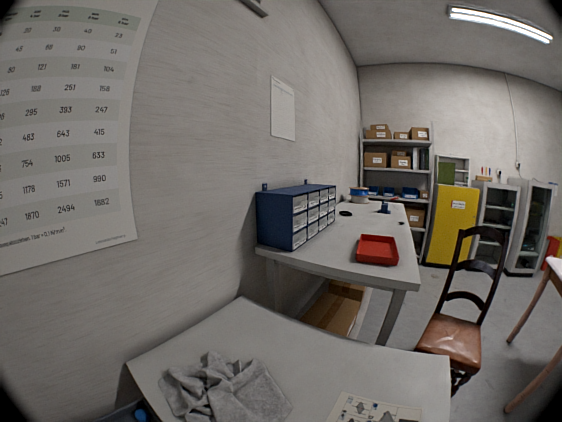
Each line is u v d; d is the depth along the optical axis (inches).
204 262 21.75
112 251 12.32
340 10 48.55
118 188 12.63
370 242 28.83
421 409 6.38
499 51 28.52
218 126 21.63
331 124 56.19
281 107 32.27
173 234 18.04
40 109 4.91
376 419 7.11
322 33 47.80
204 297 21.74
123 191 13.07
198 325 19.39
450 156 71.01
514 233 46.13
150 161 15.16
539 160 36.44
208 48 17.67
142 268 14.92
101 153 10.83
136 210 14.41
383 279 18.47
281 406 9.64
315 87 44.50
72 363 5.78
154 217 16.08
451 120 71.43
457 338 20.99
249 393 10.97
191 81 17.15
